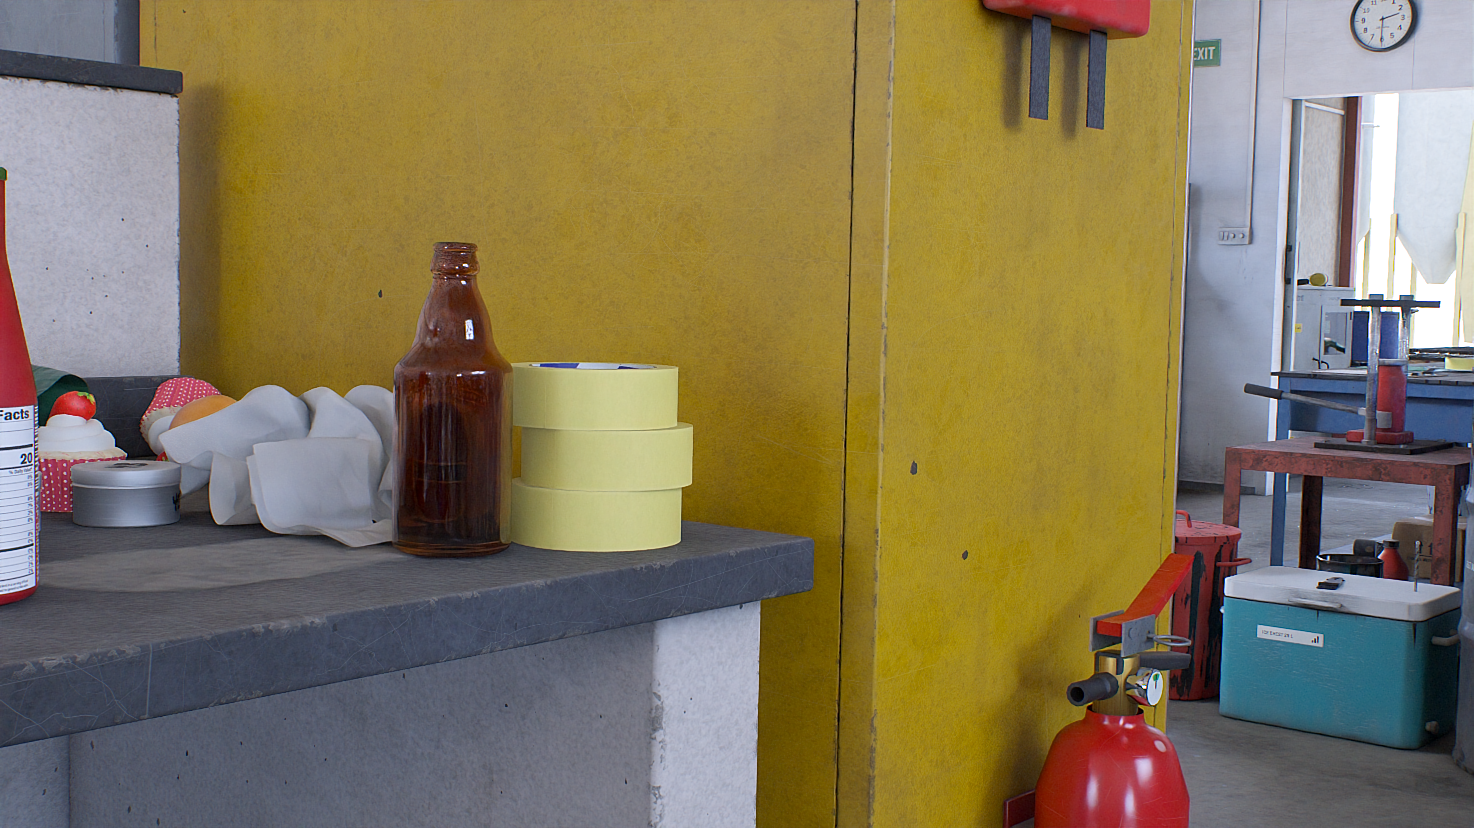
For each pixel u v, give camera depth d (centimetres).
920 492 117.6
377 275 146.2
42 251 146.9
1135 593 142.6
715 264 122.3
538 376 104.5
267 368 156.7
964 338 120.6
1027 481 128.3
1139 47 137.3
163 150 155.0
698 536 111.4
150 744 142.6
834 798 117.6
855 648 115.9
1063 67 128.5
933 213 116.7
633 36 126.3
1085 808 120.5
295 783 130.0
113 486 109.4
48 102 146.5
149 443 144.5
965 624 123.0
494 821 116.0
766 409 119.9
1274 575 431.6
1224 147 916.2
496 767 115.6
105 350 151.9
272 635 80.6
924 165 115.6
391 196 144.6
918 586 118.2
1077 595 135.2
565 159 131.3
